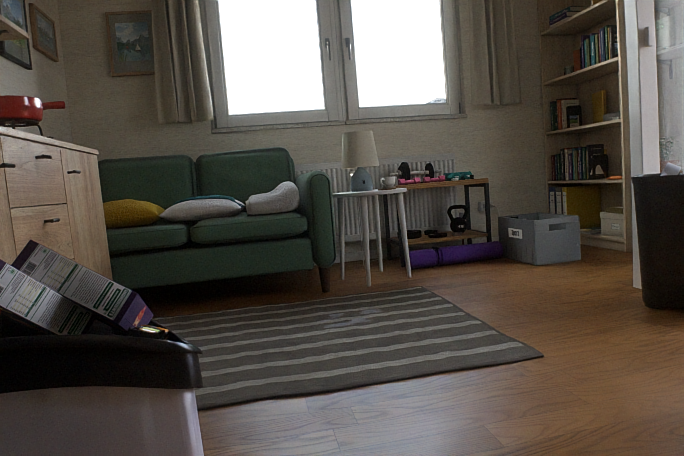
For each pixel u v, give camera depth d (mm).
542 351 1461
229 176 2844
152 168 2767
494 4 3355
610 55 2872
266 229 2337
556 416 1074
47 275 495
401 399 1228
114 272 2254
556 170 3532
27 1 2489
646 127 1920
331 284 2683
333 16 3288
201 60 2991
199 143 3152
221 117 3190
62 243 1659
